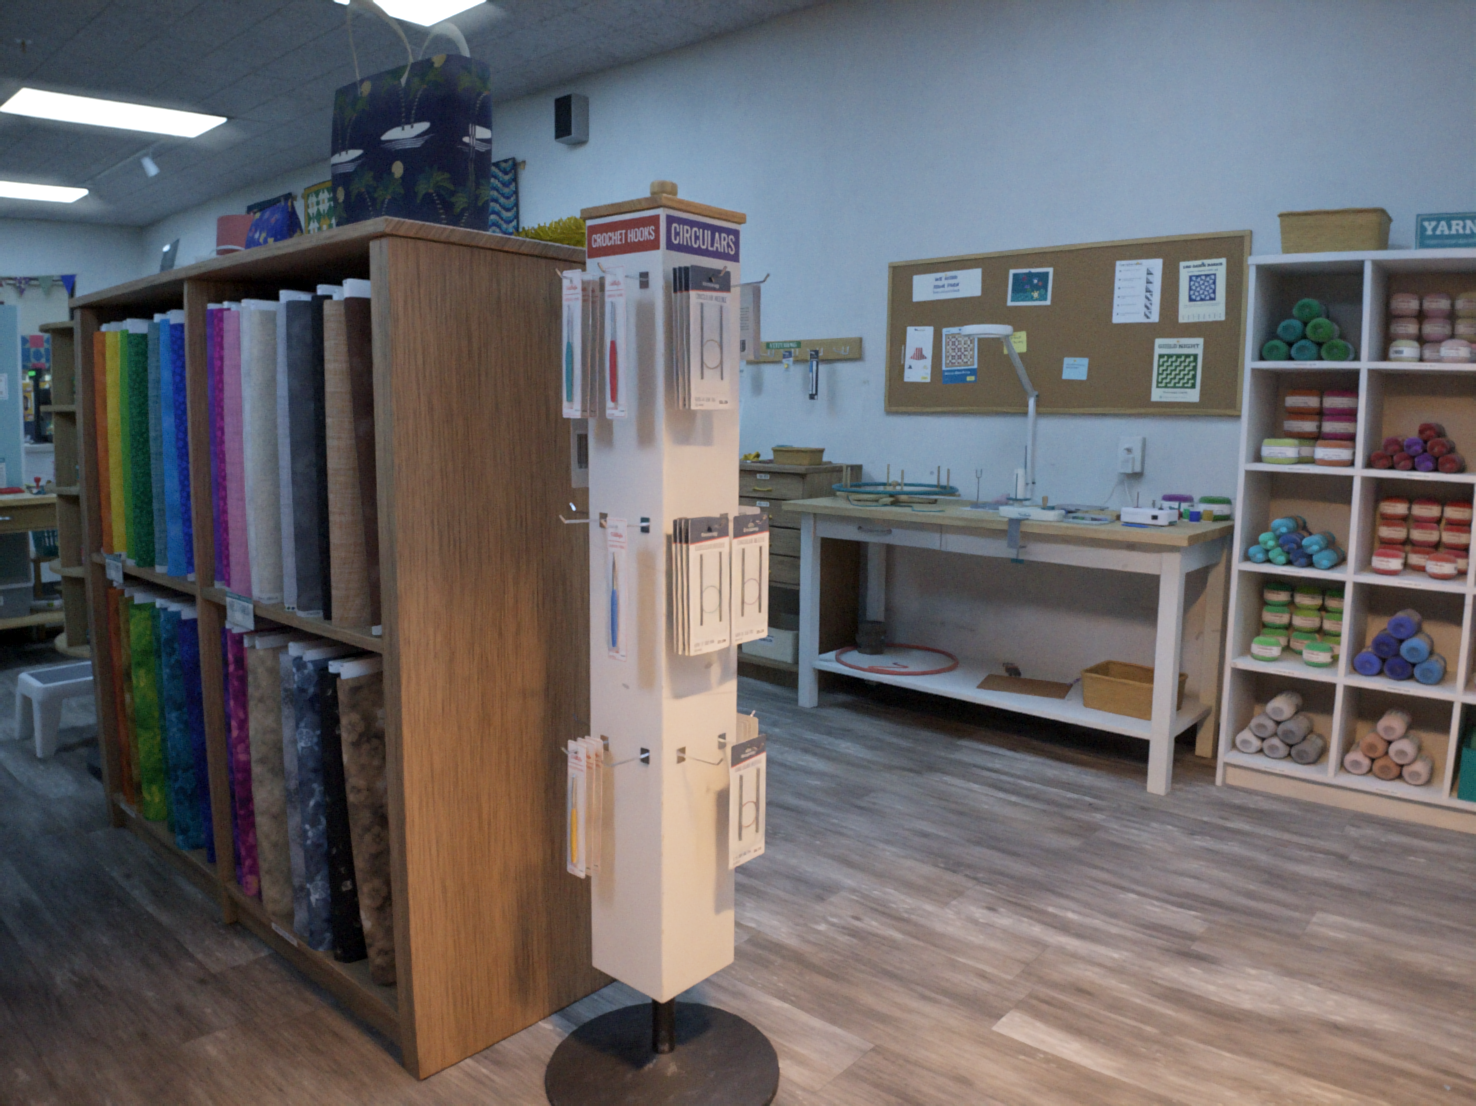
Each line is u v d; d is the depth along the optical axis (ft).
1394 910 7.593
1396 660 9.405
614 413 4.866
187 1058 5.657
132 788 8.569
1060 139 12.045
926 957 7.072
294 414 5.925
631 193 16.745
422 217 5.993
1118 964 6.974
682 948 5.381
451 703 5.579
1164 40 11.138
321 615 6.091
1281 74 10.382
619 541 4.922
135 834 8.753
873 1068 5.843
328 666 6.202
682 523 4.884
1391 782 9.508
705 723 5.357
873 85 13.624
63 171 22.717
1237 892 8.026
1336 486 10.393
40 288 28.909
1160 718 10.081
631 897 5.386
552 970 6.302
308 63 16.275
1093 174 11.832
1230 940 7.266
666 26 14.884
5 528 13.525
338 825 6.141
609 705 5.369
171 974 6.555
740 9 14.217
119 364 7.951
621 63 16.561
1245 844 8.951
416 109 5.919
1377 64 9.749
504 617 5.791
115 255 30.277
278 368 6.056
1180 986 6.674
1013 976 6.832
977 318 12.891
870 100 13.675
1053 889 8.106
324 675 6.025
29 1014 5.940
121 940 6.936
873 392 14.049
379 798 6.007
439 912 5.639
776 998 6.556
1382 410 9.990
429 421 5.322
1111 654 12.208
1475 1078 5.487
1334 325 9.645
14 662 14.507
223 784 7.211
